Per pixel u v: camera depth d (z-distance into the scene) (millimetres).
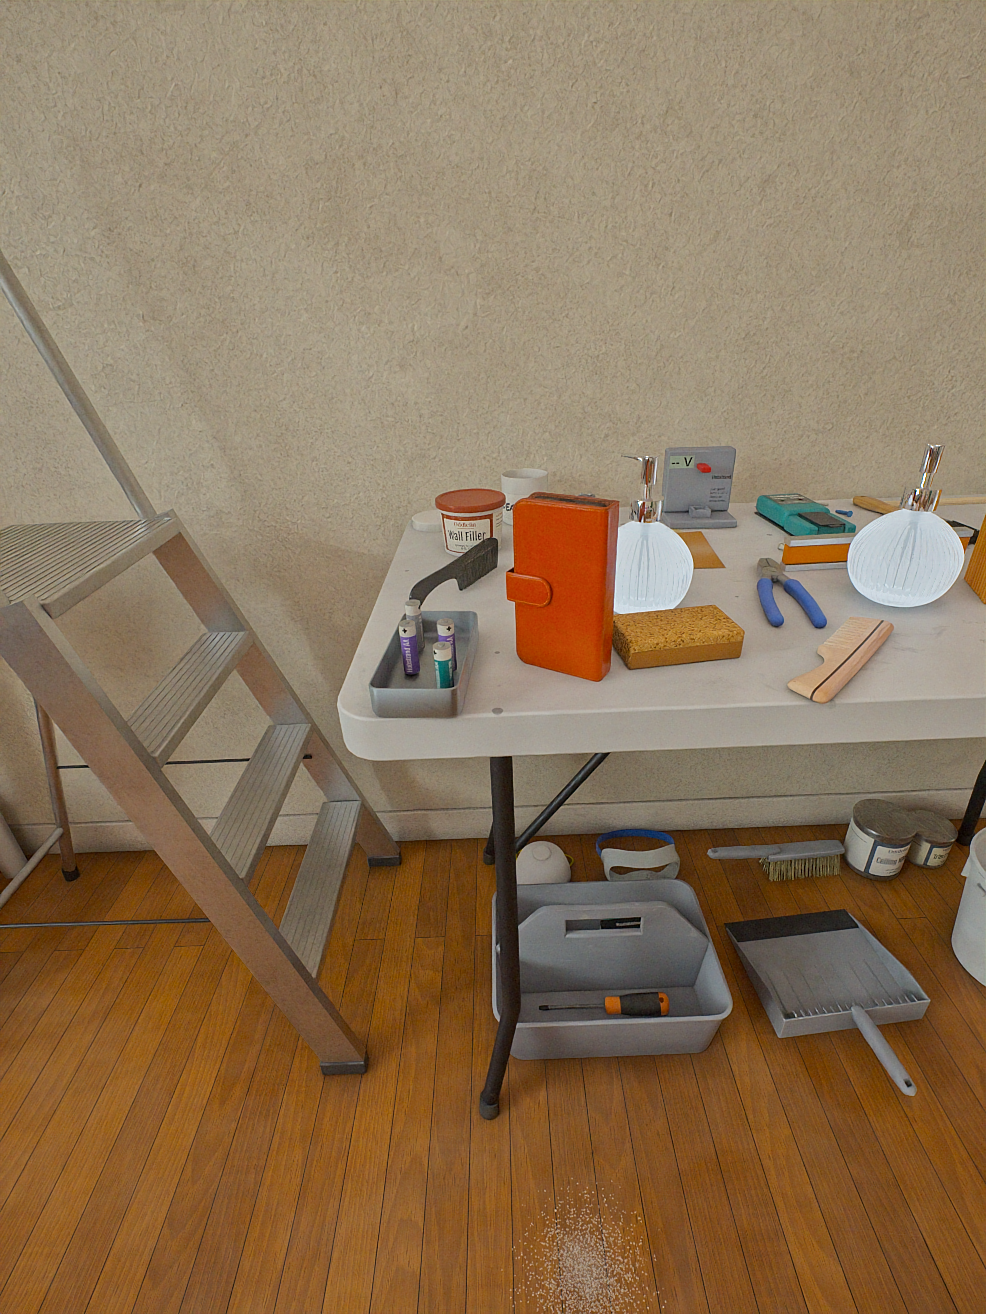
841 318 926
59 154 818
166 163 825
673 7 761
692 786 1350
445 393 966
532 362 948
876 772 1341
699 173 840
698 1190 824
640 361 950
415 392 965
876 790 1365
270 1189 840
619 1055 972
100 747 709
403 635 548
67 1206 830
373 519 1058
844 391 975
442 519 841
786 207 860
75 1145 893
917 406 987
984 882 989
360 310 910
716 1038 996
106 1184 851
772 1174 836
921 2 762
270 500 1040
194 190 839
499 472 1025
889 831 1209
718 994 968
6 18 754
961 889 1230
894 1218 791
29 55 771
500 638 633
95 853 1394
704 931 1037
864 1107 902
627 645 562
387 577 793
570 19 765
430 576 674
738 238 876
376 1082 955
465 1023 1031
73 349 927
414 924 1203
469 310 913
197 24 760
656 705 516
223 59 776
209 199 844
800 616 654
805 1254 764
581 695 534
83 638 1155
